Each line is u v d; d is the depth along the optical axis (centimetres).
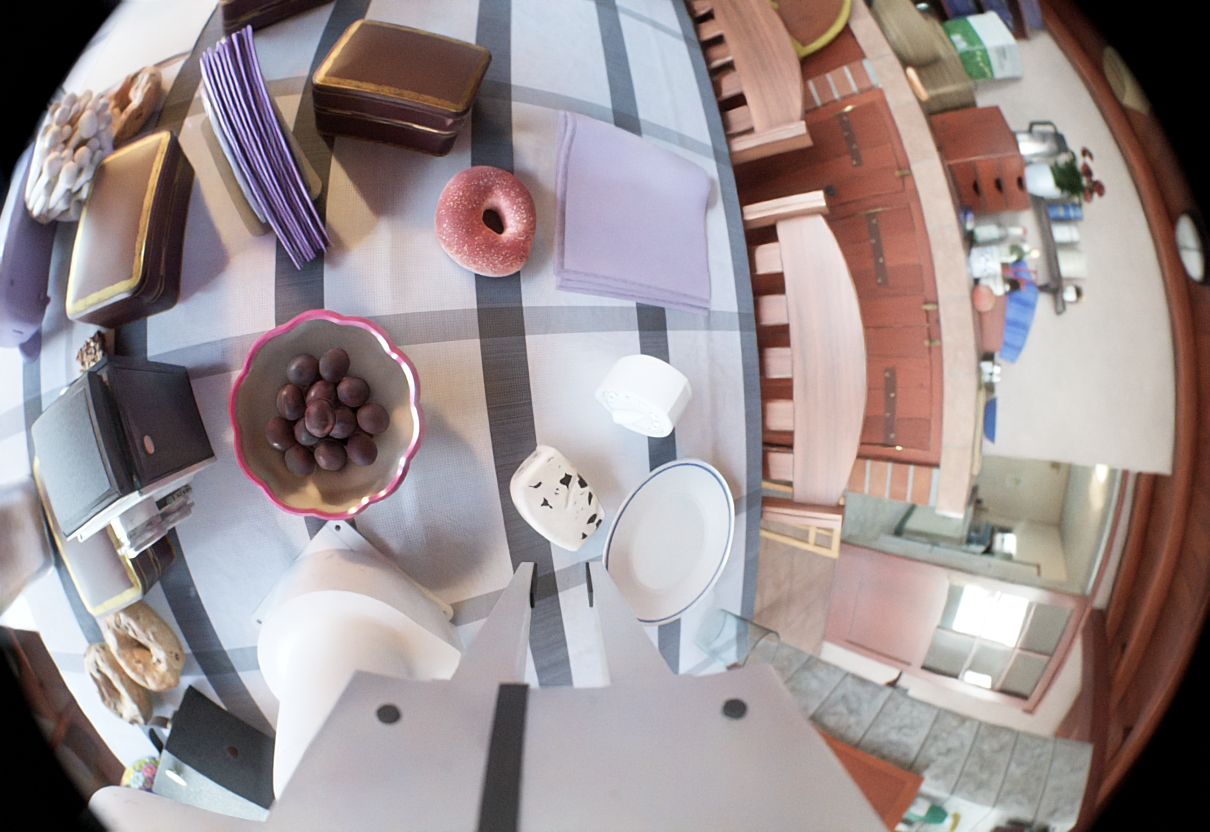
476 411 29.7
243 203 17.2
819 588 242.7
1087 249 52.9
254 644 19.6
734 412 46.5
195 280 16.4
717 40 91.2
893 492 95.7
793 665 148.4
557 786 5.1
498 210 28.0
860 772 75.5
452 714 6.7
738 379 46.6
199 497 17.8
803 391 49.1
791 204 42.6
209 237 16.4
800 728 6.0
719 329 44.1
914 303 83.3
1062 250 61.4
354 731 5.5
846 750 87.2
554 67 29.8
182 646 15.3
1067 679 74.3
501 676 10.5
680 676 10.1
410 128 21.4
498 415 30.7
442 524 28.7
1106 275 47.2
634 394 29.9
